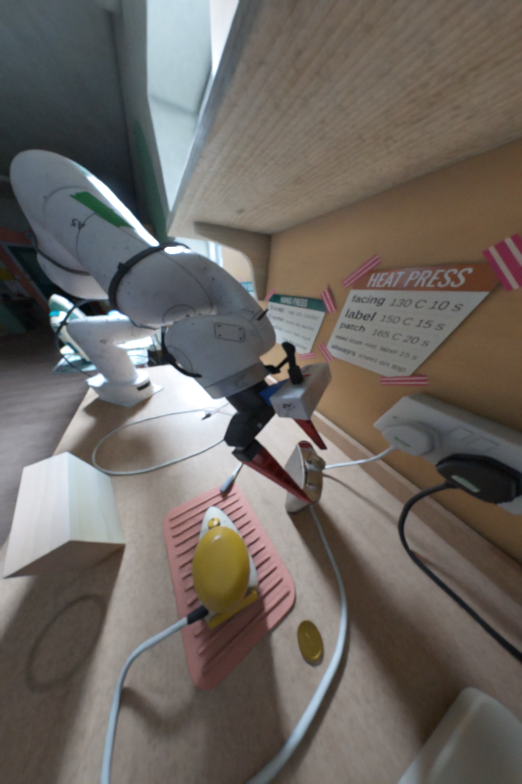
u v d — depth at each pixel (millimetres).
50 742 125
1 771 118
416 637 170
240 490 284
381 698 144
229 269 623
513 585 190
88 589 188
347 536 239
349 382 318
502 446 156
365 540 235
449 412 189
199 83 810
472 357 179
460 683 151
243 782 118
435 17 73
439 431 193
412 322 211
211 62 732
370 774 121
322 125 124
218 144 144
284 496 281
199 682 145
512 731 124
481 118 114
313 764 123
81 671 149
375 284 234
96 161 2310
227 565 159
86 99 1524
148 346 882
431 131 124
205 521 227
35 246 184
